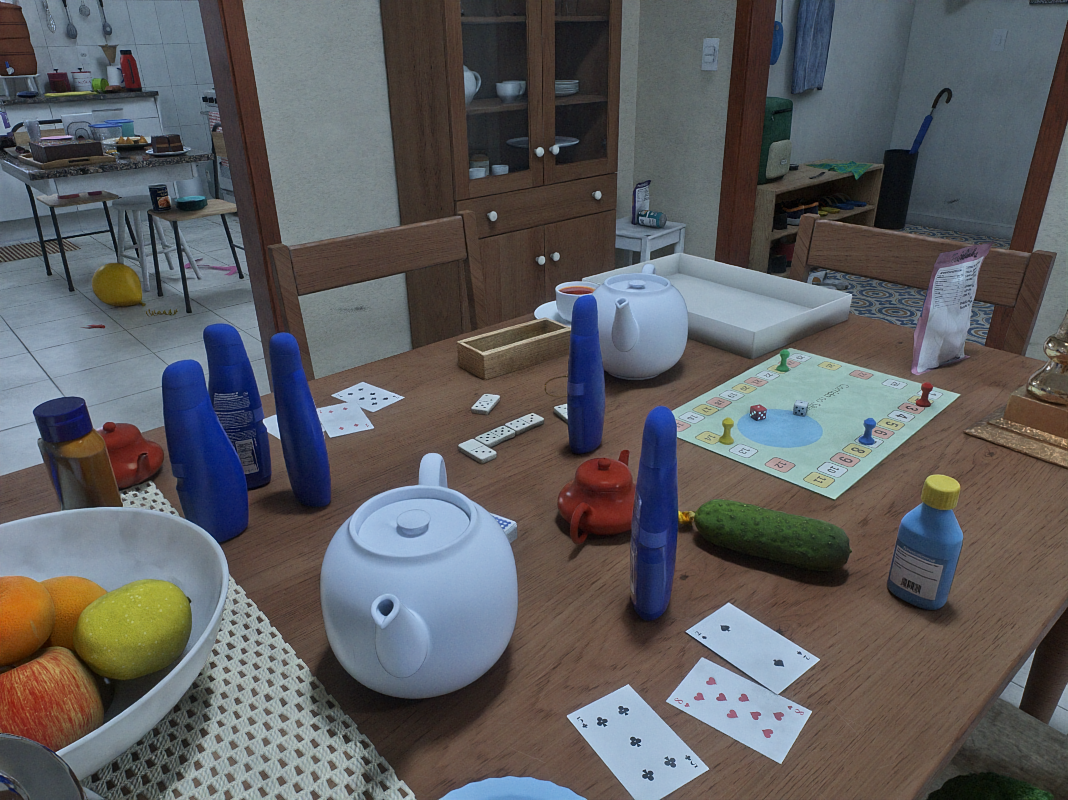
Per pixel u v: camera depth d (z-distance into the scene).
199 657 0.509
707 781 0.513
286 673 0.606
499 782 0.498
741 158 3.153
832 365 1.133
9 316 3.829
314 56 2.448
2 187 5.103
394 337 2.994
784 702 0.571
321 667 0.614
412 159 2.650
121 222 4.194
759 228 3.850
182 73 6.109
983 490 0.825
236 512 0.765
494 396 1.047
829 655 0.613
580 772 0.521
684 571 0.713
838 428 0.955
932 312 1.072
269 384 2.868
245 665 0.616
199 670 0.521
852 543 0.746
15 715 0.485
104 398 2.919
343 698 0.584
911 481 0.845
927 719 0.555
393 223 2.830
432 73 2.422
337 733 0.552
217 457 0.731
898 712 0.561
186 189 5.953
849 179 4.528
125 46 5.799
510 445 0.938
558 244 2.898
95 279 3.814
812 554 0.683
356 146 2.639
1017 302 1.182
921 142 4.892
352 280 1.380
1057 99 2.271
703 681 0.591
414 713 0.570
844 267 1.378
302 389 0.770
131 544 0.652
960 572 0.703
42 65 5.504
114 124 4.020
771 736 0.544
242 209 2.550
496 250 2.710
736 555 0.733
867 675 0.594
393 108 2.643
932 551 0.632
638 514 0.613
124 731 0.460
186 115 6.225
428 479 0.628
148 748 0.545
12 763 0.291
